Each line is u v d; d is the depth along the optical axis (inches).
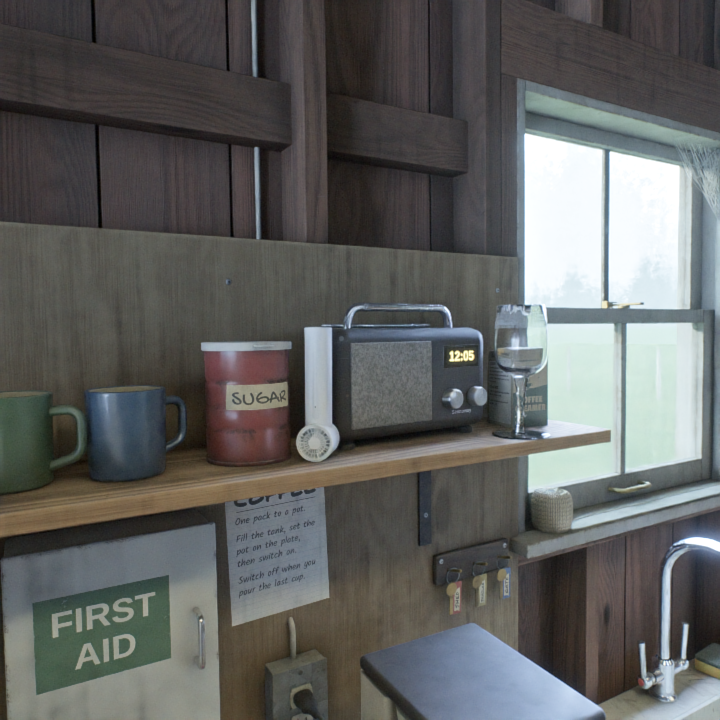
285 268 33.07
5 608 24.18
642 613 56.76
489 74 40.42
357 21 39.33
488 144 40.60
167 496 22.49
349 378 29.23
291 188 35.67
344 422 29.25
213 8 34.59
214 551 28.41
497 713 26.01
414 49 41.64
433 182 42.89
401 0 40.96
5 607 24.17
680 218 58.18
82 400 28.20
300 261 33.50
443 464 28.97
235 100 33.60
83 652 25.67
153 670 27.19
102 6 31.69
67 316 27.75
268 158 36.62
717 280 56.78
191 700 28.11
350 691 36.16
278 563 33.47
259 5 35.99
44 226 27.15
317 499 34.54
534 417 36.34
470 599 40.65
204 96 32.74
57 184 30.95
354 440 32.52
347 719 36.13
